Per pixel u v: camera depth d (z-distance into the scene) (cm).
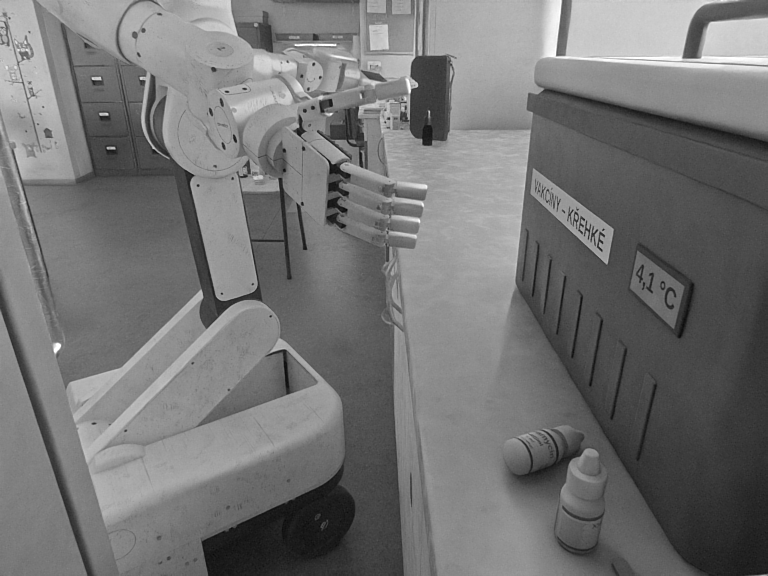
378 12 431.5
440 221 86.1
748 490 25.5
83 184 483.3
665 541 30.4
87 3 63.8
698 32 41.3
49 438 53.4
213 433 113.0
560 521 29.6
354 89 48.1
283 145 56.2
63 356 214.1
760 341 23.2
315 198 55.1
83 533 59.0
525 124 185.2
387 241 54.4
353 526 137.8
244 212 109.4
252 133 57.1
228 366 114.7
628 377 34.5
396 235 54.1
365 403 185.2
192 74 62.2
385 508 143.1
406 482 99.0
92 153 506.4
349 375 201.1
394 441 167.4
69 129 473.9
